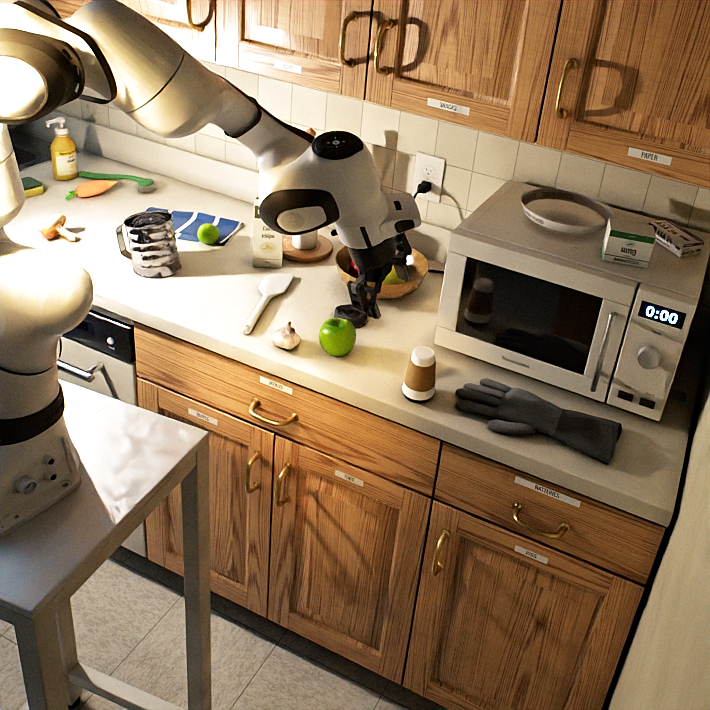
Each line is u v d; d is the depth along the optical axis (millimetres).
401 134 1955
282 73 1646
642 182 1759
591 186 1810
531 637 1577
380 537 1644
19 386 1043
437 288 1910
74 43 849
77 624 1945
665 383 1476
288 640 1983
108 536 1081
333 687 1887
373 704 1863
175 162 2268
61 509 1105
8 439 1060
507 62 1451
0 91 788
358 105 1972
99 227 1958
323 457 1617
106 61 861
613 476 1376
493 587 1566
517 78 1448
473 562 1562
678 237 1586
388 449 1535
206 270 1836
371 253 1175
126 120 2298
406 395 1484
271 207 1066
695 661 700
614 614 1466
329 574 1755
